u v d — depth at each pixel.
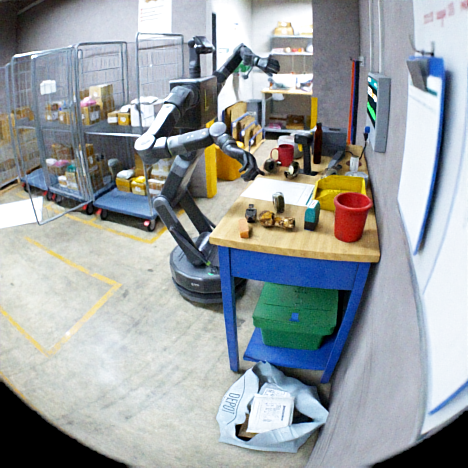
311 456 0.588
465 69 0.296
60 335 1.267
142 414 0.865
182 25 2.900
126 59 3.069
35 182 3.053
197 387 1.125
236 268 1.029
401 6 0.703
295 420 0.897
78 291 1.731
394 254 0.670
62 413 0.610
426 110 0.427
